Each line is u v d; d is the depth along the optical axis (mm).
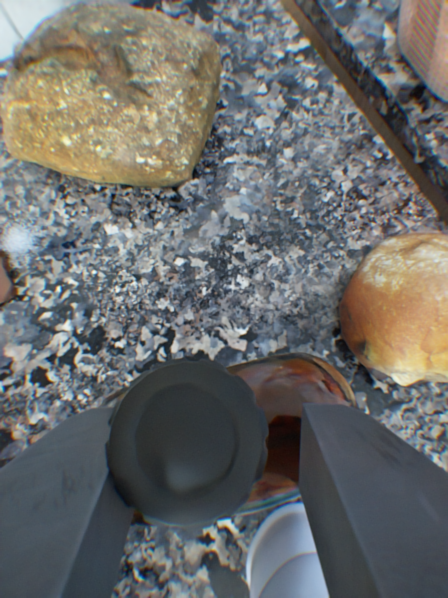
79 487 75
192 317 307
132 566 261
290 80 365
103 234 336
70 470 79
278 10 391
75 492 74
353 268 307
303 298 304
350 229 317
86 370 303
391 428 271
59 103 285
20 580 57
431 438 267
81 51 288
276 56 375
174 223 333
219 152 350
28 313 321
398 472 79
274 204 329
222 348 298
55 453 85
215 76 328
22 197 355
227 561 257
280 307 303
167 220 335
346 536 69
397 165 329
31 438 292
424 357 241
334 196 326
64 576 58
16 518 68
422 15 294
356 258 309
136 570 261
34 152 313
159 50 290
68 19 291
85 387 299
